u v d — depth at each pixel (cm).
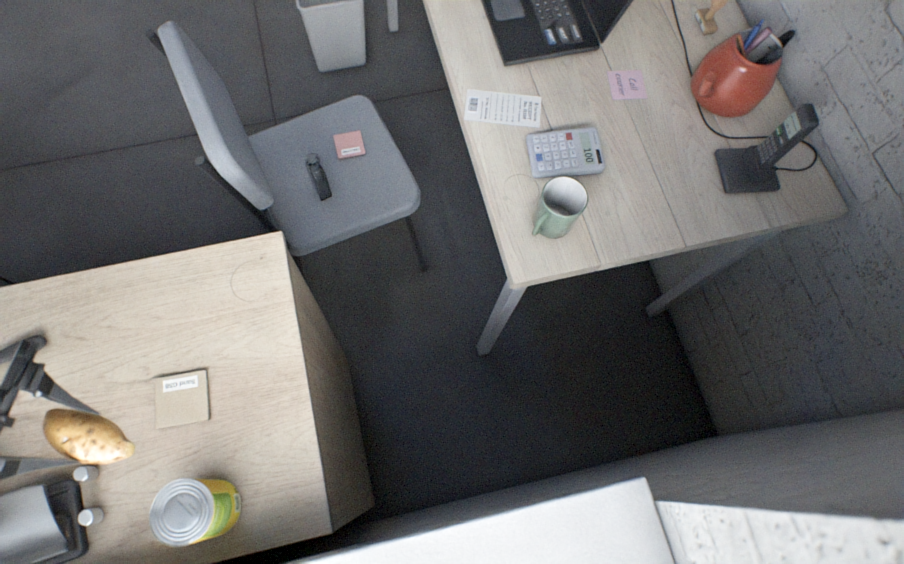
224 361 75.7
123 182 185.1
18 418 72.9
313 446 72.1
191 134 191.5
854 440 69.7
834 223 105.0
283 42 205.0
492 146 103.8
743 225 98.9
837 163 101.5
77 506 68.1
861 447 61.7
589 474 127.6
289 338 76.8
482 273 175.5
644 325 170.3
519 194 100.5
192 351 76.1
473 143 104.0
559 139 102.3
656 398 162.9
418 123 193.8
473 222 181.3
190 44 103.4
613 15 105.1
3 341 76.3
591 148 101.6
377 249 177.9
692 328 160.8
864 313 102.7
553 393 163.2
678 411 161.7
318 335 102.4
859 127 95.7
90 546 68.0
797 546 37.9
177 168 187.0
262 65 201.4
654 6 115.4
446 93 198.1
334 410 101.7
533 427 159.9
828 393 115.4
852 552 33.0
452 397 162.5
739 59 97.3
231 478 70.7
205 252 81.0
